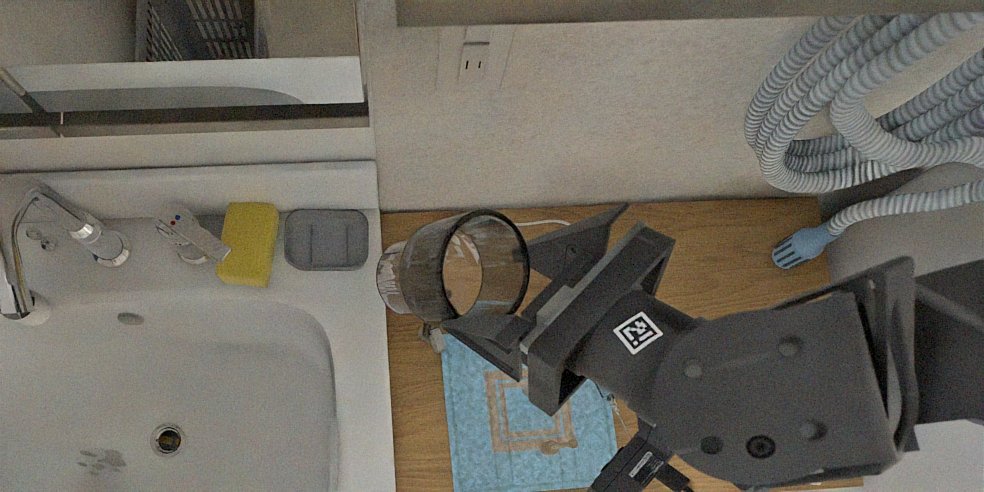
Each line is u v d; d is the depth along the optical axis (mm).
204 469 774
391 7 408
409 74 477
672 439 172
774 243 725
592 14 156
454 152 597
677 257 717
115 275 648
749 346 160
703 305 710
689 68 490
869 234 673
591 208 722
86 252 650
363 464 630
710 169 665
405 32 431
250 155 574
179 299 650
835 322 148
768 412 157
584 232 282
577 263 254
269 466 776
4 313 456
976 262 178
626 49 463
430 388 684
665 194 721
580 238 289
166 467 773
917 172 703
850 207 595
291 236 653
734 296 713
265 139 549
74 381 780
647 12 156
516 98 516
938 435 602
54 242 645
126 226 656
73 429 774
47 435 769
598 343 252
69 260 648
